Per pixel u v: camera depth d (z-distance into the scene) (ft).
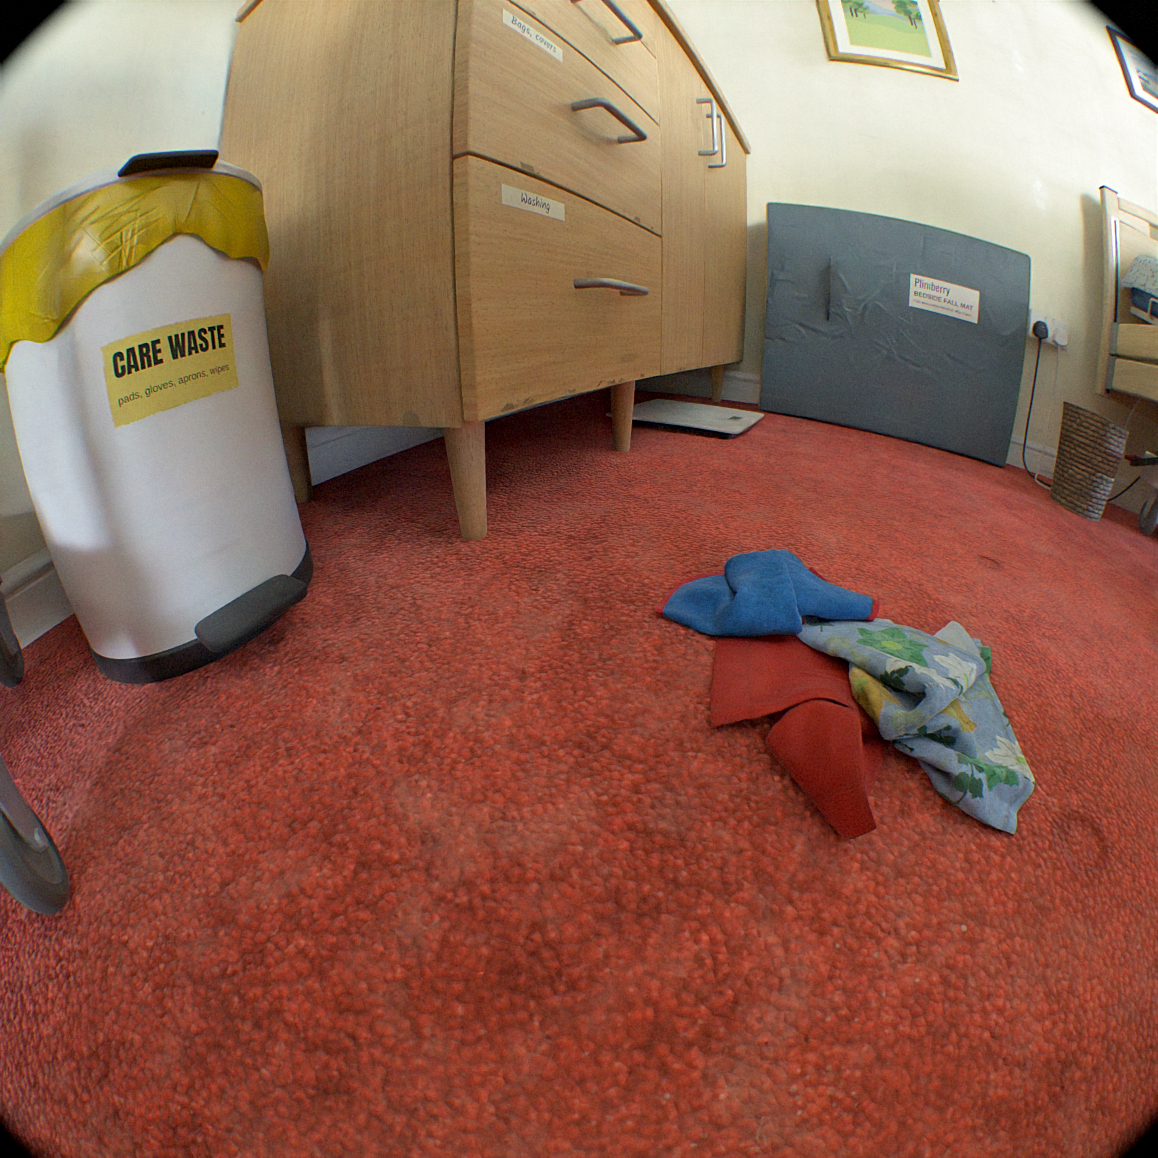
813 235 3.025
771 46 2.329
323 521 1.863
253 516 1.078
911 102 2.065
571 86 1.004
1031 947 0.371
